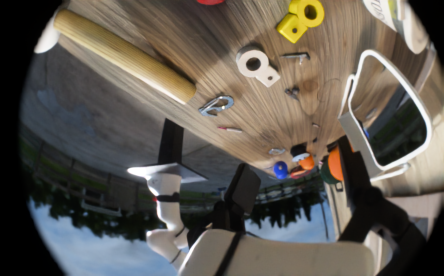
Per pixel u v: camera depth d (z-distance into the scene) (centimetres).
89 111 91.1
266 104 24.7
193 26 10.7
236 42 13.5
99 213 2186.8
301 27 10.0
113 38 6.5
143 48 11.1
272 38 13.2
